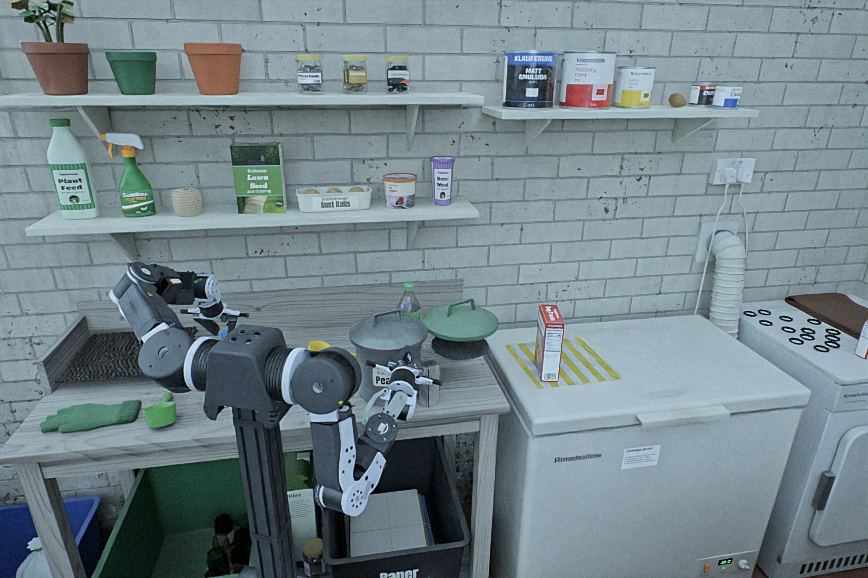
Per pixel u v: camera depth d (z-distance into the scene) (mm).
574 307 2048
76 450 1265
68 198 1478
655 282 2073
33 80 1475
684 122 1800
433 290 1876
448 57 1645
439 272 1897
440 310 1516
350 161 1704
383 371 1253
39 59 1325
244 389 986
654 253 2025
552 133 1788
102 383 1526
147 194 1525
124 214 1529
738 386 1596
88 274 1686
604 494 1587
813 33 1825
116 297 1142
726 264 1946
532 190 1848
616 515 1628
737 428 1587
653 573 1756
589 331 1912
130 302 1105
